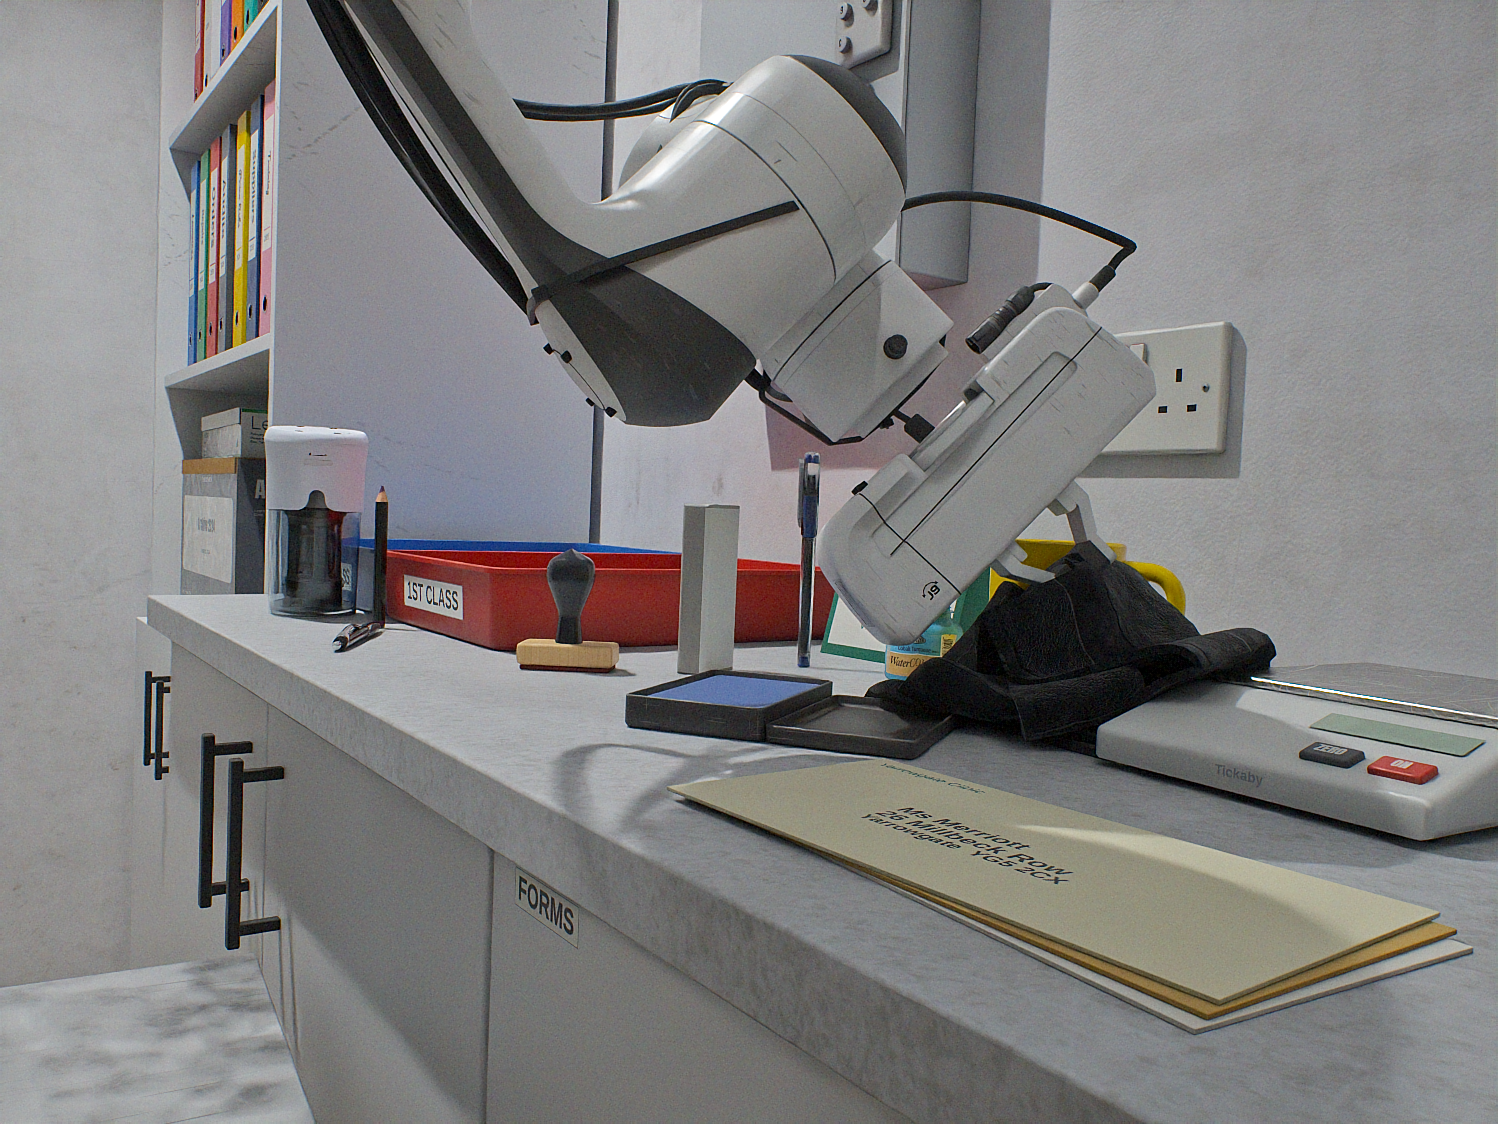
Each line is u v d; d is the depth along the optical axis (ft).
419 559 3.059
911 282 1.969
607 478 4.792
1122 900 1.051
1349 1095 0.735
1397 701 1.563
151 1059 1.976
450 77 1.548
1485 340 2.105
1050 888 1.077
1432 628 2.175
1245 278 2.488
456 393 4.451
